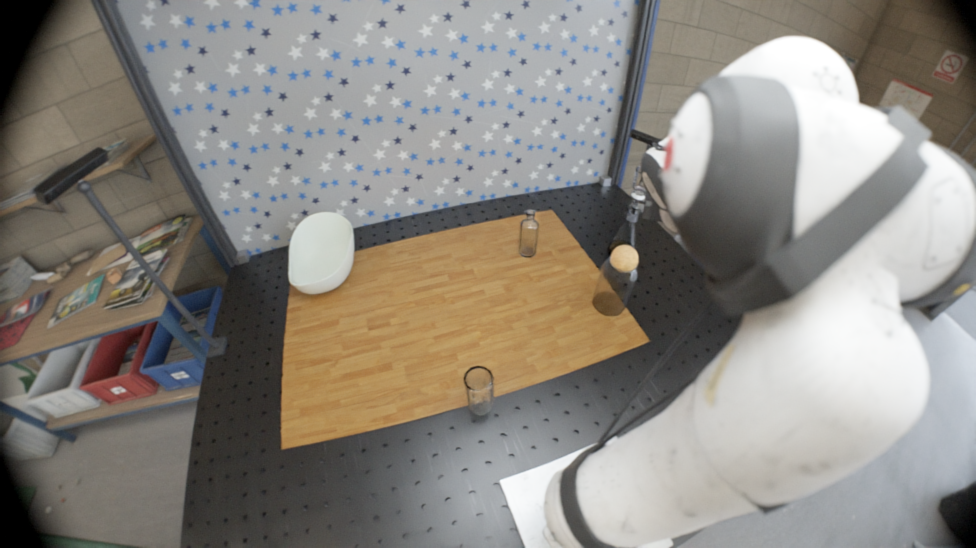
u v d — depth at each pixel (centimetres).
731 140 11.8
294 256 98.1
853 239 10.0
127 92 86.5
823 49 14.5
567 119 117.9
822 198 10.6
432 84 93.5
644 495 22.8
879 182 9.4
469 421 72.0
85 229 109.0
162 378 124.2
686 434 18.9
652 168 48.2
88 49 69.1
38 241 97.8
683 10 147.8
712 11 151.3
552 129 119.1
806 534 107.2
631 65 106.7
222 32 59.5
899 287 11.6
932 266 10.1
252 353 80.5
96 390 109.1
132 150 89.8
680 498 19.6
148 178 112.7
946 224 9.1
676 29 156.0
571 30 93.2
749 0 149.4
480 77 96.8
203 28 56.6
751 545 108.8
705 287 101.9
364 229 118.7
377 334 87.2
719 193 12.8
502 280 102.0
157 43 53.1
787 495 13.0
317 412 70.6
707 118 13.0
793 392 11.5
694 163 13.8
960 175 9.1
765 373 13.2
